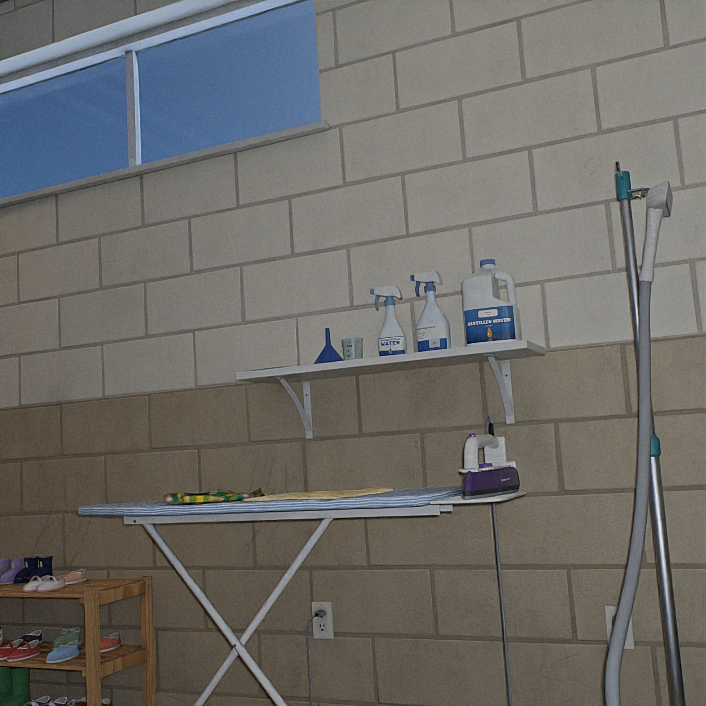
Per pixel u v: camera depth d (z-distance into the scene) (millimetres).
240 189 2927
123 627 2974
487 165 2564
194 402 2930
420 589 2536
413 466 2579
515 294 2384
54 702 2837
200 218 2985
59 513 3138
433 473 2551
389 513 2042
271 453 2788
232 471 2843
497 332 2318
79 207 3223
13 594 2765
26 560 3042
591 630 2324
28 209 3332
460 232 2580
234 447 2849
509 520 2444
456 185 2599
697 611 2220
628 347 2349
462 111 2613
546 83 2510
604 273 2394
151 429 2995
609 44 2442
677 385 2287
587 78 2461
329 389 2718
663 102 2366
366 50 2768
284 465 2764
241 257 2901
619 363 2354
